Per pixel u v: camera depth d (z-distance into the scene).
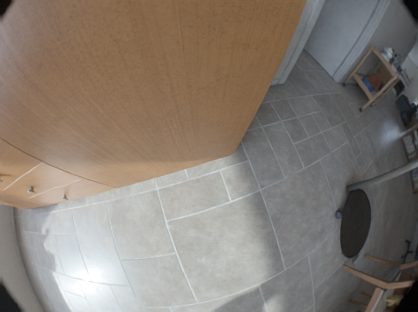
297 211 0.627
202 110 0.284
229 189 0.672
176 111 0.260
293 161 0.731
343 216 0.533
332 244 0.529
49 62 0.068
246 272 0.514
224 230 0.599
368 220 0.492
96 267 0.458
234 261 0.539
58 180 0.302
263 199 0.655
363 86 0.809
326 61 1.080
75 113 0.156
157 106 0.229
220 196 0.658
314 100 0.930
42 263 0.316
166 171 0.582
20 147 0.112
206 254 0.553
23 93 0.062
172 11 0.097
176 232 0.589
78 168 0.298
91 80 0.129
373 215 0.553
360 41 0.525
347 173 0.703
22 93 0.061
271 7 0.106
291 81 0.990
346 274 0.404
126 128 0.248
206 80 0.212
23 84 0.055
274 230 0.595
